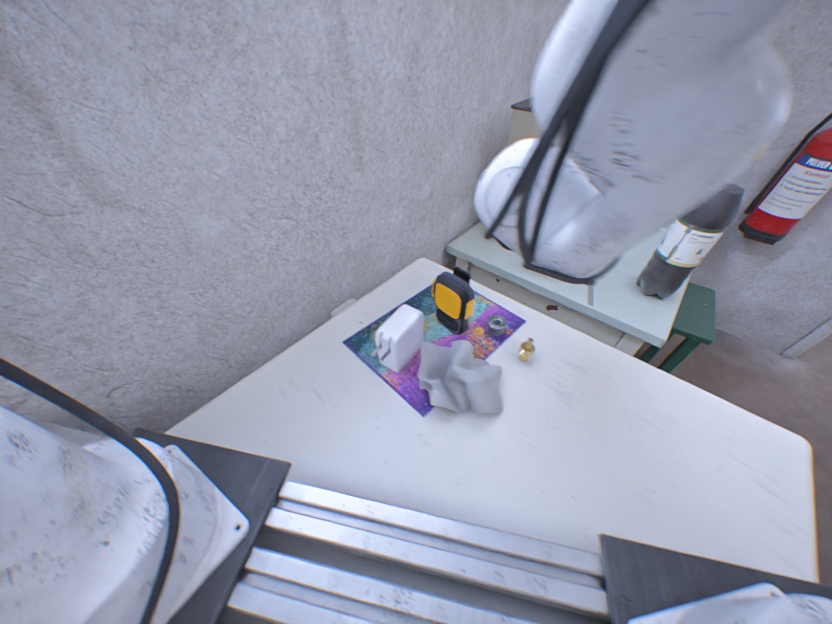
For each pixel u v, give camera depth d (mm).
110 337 371
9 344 308
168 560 199
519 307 530
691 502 326
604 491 332
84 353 358
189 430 375
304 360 449
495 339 478
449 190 779
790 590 242
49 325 324
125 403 419
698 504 324
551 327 498
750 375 1475
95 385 382
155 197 342
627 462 353
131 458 232
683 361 1529
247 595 241
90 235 316
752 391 1415
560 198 225
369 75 469
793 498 329
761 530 309
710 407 402
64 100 265
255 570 252
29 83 248
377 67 473
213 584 241
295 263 525
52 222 292
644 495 330
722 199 556
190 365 465
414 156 625
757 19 120
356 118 486
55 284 313
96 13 257
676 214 174
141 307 381
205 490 262
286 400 404
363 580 248
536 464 351
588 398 410
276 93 385
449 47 563
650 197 165
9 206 269
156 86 303
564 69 160
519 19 677
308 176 469
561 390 418
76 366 358
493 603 270
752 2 114
